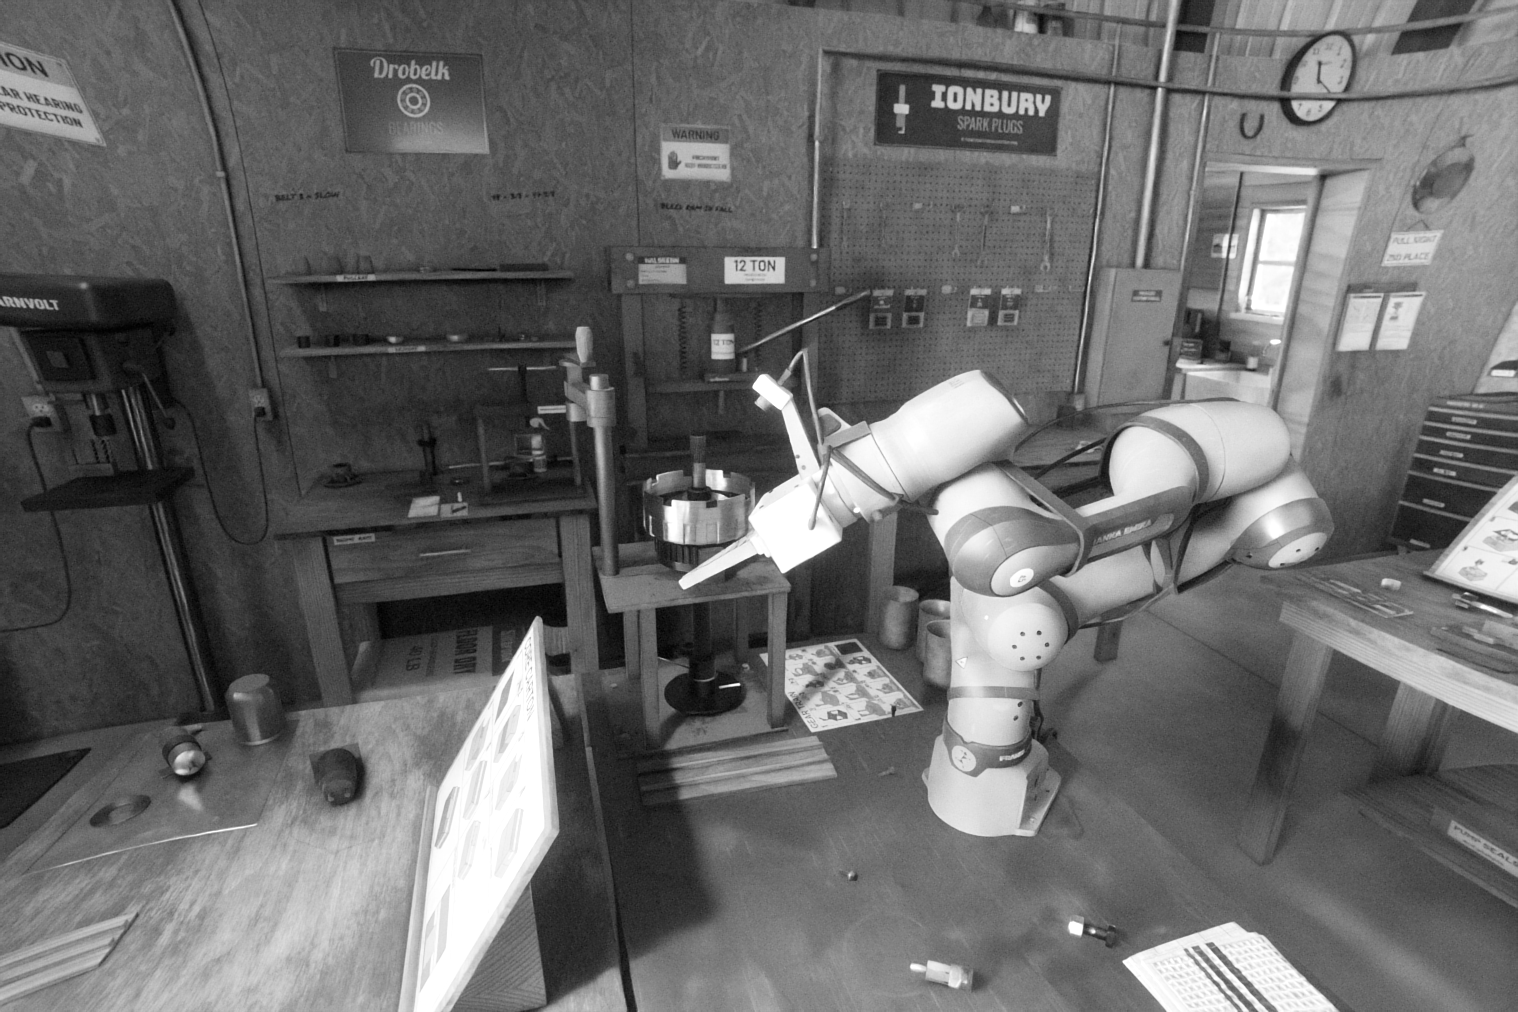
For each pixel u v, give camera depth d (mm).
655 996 847
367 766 1221
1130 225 3283
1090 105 3058
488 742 1023
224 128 2285
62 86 2184
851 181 2864
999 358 3281
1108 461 885
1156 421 805
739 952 905
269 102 2296
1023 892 991
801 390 2682
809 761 1220
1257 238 5228
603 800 1155
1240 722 2829
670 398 2950
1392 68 3407
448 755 1253
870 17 2716
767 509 727
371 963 876
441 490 2536
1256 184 5100
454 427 2760
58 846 1060
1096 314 3353
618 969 880
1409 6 3488
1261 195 5074
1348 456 4126
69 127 2207
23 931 948
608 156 2623
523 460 2781
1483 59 3519
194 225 2339
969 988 841
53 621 2448
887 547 2773
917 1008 834
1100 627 3232
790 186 2828
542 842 710
